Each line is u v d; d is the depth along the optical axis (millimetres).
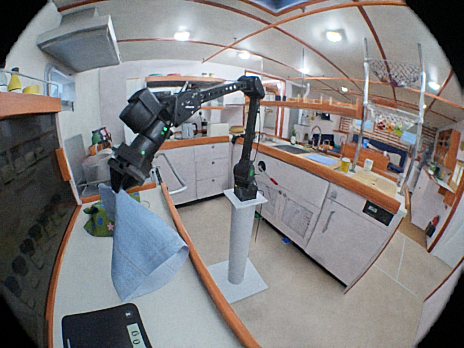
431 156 1894
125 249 264
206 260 1363
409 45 301
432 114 1050
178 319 237
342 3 340
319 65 1550
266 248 1504
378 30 394
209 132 1920
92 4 282
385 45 499
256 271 1241
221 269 1263
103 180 678
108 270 312
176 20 772
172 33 983
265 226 1818
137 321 201
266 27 817
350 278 865
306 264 1275
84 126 1019
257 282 1137
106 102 1543
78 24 249
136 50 1192
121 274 254
